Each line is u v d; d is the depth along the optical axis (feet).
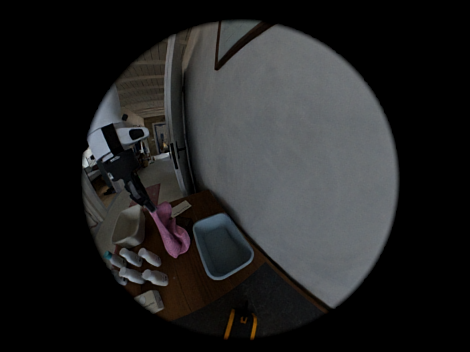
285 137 0.480
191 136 2.704
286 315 0.311
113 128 0.222
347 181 0.272
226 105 0.820
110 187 4.658
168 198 5.048
